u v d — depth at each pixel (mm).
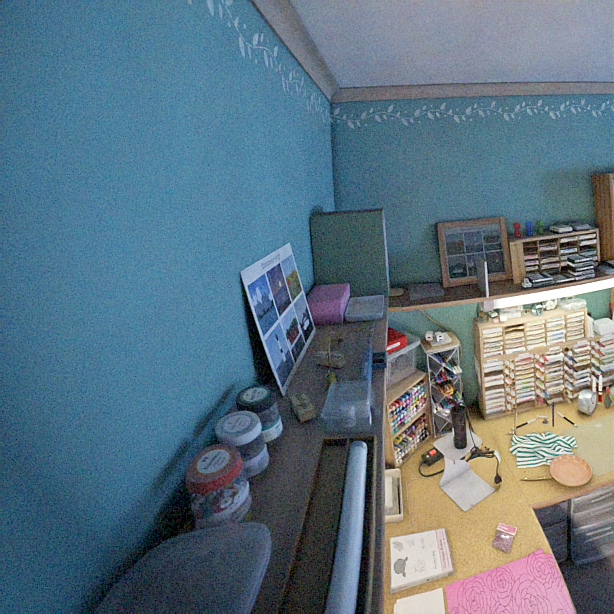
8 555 165
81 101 223
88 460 190
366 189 1517
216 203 472
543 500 875
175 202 367
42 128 185
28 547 171
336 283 1021
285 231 790
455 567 678
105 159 253
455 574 662
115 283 247
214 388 378
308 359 652
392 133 1557
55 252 187
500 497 913
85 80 227
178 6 376
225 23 517
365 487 319
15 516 164
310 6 769
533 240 1484
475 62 1289
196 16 423
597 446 1090
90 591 198
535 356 1421
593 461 1014
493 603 604
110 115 261
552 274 1484
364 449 368
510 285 1413
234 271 506
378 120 1552
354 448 364
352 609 189
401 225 1525
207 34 458
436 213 1553
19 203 166
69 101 210
